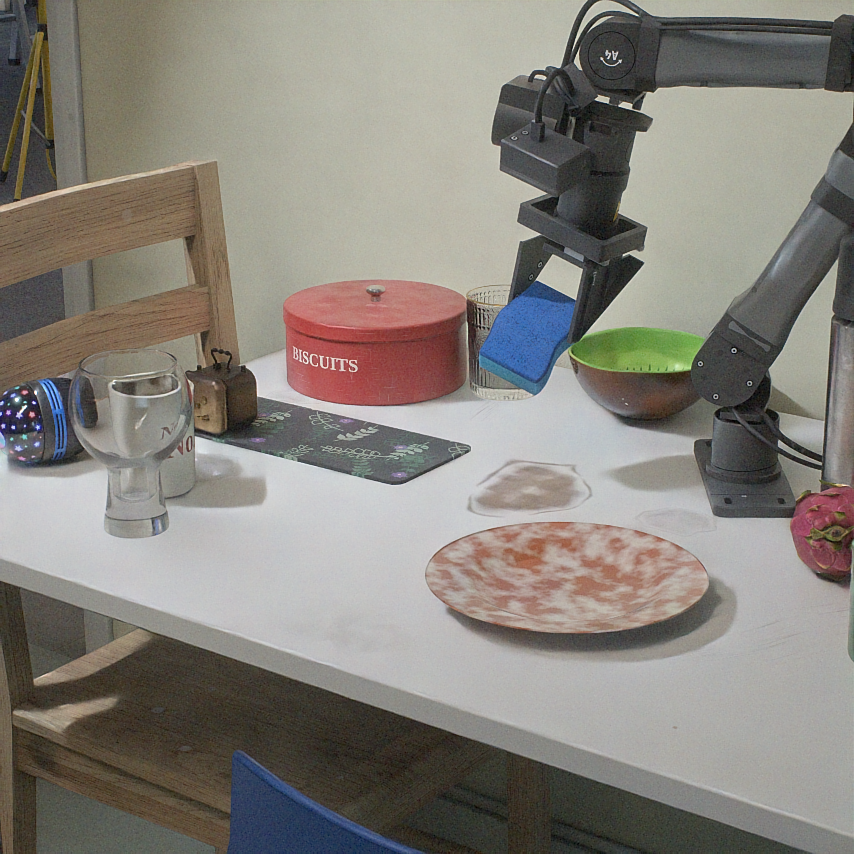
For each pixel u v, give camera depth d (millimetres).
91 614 2880
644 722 1455
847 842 1310
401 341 2117
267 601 1659
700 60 1782
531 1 2188
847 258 1711
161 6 2508
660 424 2082
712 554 1752
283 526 1816
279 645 1579
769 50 1763
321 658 1557
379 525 1818
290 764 1973
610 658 1555
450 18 2256
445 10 2257
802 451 1870
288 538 1789
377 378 2128
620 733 1439
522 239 2277
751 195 2091
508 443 2027
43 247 2095
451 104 2286
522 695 1496
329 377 2140
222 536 1794
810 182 2048
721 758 1403
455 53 2265
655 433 2055
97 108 2621
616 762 1406
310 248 2467
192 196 2249
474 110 2270
